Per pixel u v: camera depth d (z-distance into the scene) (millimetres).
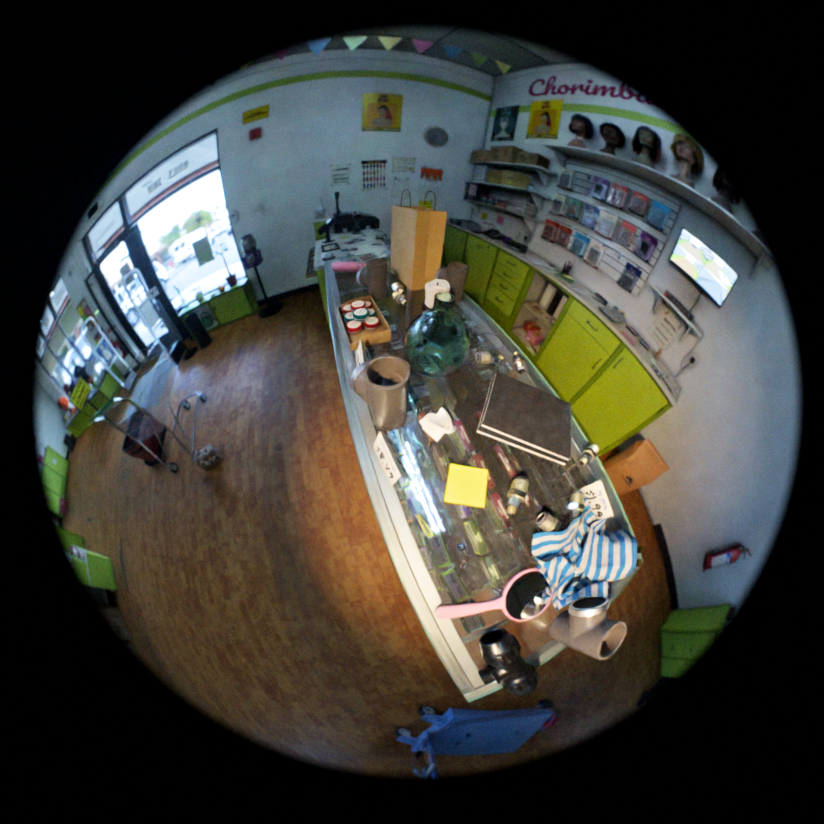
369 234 1498
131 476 788
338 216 1420
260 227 1530
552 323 1640
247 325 2114
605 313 1076
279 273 2152
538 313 1741
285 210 1514
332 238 1440
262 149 710
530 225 1558
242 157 662
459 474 388
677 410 847
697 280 384
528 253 1711
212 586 629
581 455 412
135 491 736
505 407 461
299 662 476
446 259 2723
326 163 1215
